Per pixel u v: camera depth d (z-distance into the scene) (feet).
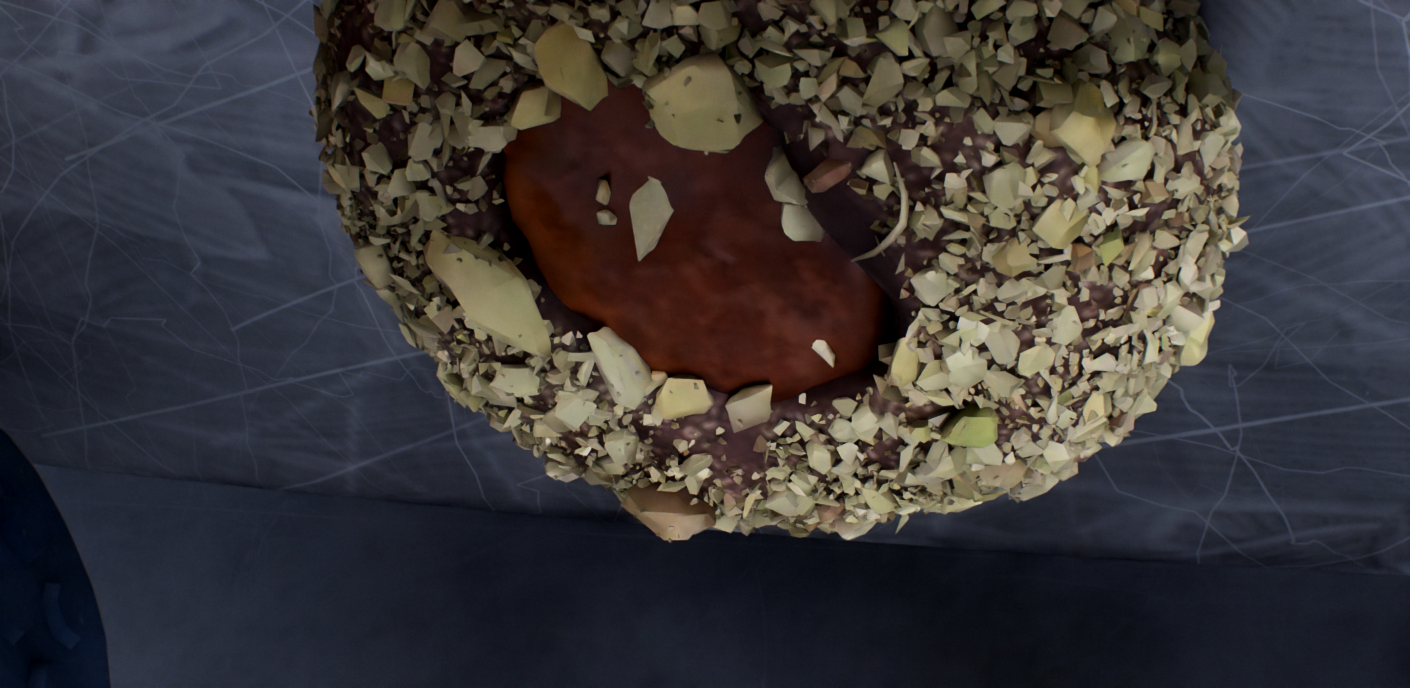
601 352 0.324
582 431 0.343
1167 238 0.279
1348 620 0.524
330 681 0.614
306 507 0.684
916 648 0.563
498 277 0.309
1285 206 0.371
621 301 0.321
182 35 0.437
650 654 0.589
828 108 0.264
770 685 0.567
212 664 0.634
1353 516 0.434
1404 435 0.408
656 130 0.290
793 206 0.286
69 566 0.241
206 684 0.627
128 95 0.461
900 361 0.297
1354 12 0.331
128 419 0.582
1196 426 0.429
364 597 0.641
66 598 0.232
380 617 0.631
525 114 0.280
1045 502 0.468
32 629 0.224
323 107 0.318
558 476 0.361
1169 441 0.436
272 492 0.696
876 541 0.507
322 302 0.500
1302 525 0.443
